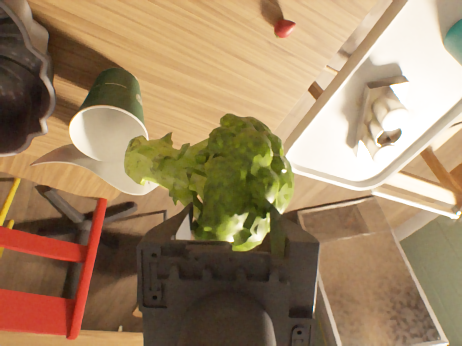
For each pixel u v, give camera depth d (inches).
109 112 19.25
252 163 10.85
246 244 11.60
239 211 10.48
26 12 13.82
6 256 81.77
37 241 36.46
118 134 18.60
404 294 65.11
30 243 35.89
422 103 22.91
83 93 19.20
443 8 18.11
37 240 36.52
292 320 8.89
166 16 16.63
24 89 18.09
